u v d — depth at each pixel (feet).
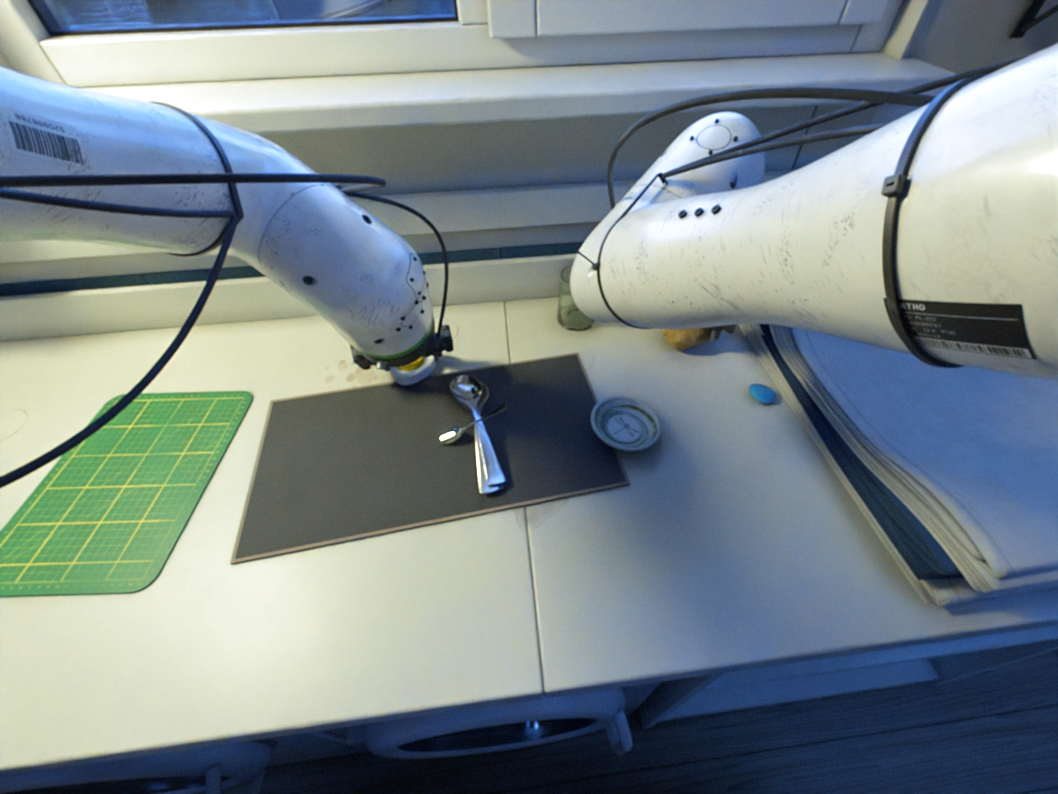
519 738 3.003
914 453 1.757
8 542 1.753
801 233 0.719
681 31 2.078
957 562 1.465
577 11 1.924
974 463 1.716
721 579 1.638
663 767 3.600
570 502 1.851
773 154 2.415
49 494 1.893
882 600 1.584
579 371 2.335
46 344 2.544
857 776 3.549
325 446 2.036
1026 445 1.793
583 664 1.463
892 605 1.572
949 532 1.504
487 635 1.524
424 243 2.536
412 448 2.024
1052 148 0.440
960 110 0.536
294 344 2.520
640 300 1.169
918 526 1.551
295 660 1.480
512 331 2.573
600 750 3.674
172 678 1.450
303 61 1.997
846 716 3.806
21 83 0.767
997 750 3.646
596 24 1.965
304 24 1.978
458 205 2.342
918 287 0.571
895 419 1.916
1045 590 1.600
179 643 1.518
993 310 0.513
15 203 0.751
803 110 2.269
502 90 1.881
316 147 2.135
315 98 1.837
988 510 1.532
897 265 0.584
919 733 3.724
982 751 3.642
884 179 0.572
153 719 1.379
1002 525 1.497
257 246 1.239
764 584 1.624
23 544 1.747
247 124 1.800
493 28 1.933
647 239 1.098
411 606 1.588
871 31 2.165
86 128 0.833
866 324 0.682
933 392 2.036
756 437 2.058
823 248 0.682
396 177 2.276
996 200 0.478
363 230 1.252
